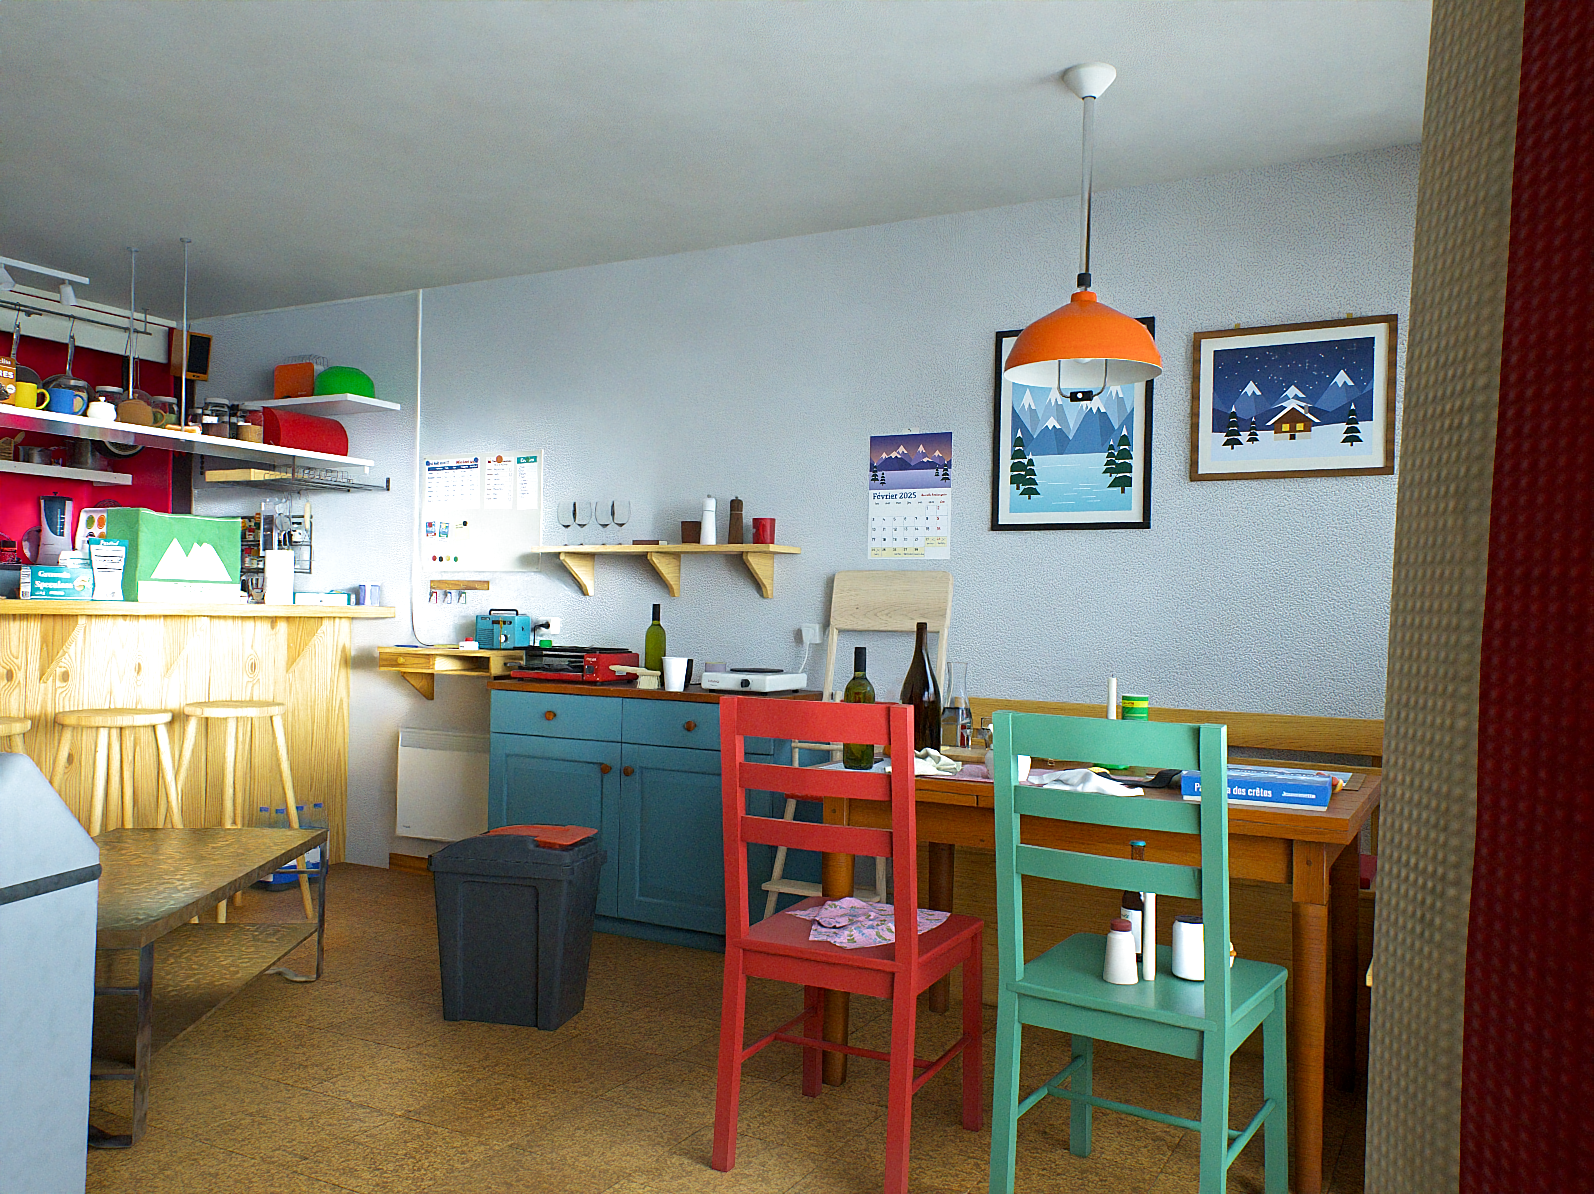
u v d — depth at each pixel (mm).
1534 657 106
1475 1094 111
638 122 3475
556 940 3350
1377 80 3136
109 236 4720
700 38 2963
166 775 4089
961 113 3367
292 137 3663
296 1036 3301
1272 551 3691
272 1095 2908
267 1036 3299
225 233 4633
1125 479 3889
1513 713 108
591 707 4372
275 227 4539
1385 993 124
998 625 4090
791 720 2479
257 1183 2474
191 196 4224
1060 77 3136
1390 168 3563
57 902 2297
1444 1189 114
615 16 2866
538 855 3364
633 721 4285
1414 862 120
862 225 4341
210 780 4935
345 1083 2983
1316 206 3652
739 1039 2582
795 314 4475
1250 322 3732
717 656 4609
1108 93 3226
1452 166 118
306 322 5689
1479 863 111
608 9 2834
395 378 5419
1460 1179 113
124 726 4178
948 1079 3076
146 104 3459
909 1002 2413
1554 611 104
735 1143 2574
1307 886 2508
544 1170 2542
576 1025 3414
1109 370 3254
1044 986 2295
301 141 3692
